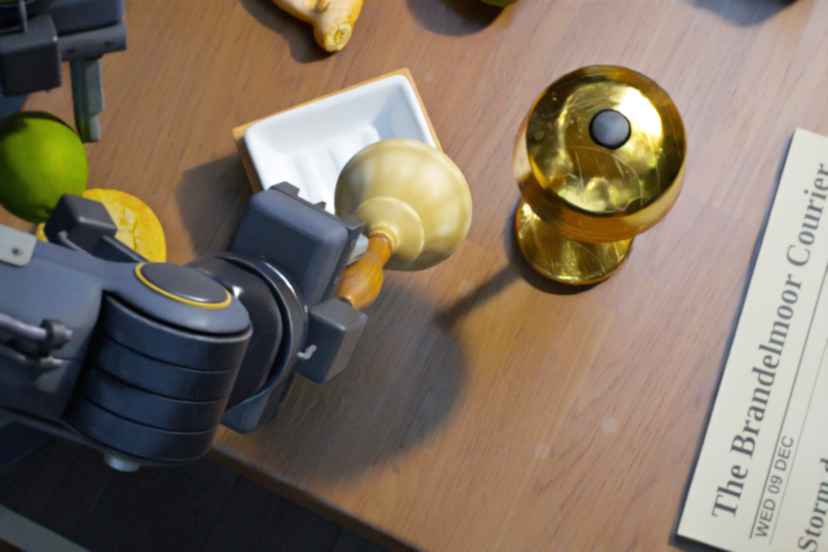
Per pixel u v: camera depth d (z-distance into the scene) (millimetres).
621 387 1321
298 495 1309
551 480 1304
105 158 1349
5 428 2004
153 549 2202
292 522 2214
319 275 946
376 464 1303
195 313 830
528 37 1380
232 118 1359
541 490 1302
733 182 1359
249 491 2221
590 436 1312
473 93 1369
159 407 832
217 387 843
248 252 951
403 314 1329
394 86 1319
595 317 1332
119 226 1325
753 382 1316
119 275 839
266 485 1341
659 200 1161
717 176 1359
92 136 1147
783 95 1375
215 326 831
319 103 1311
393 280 1334
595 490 1303
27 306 818
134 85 1363
